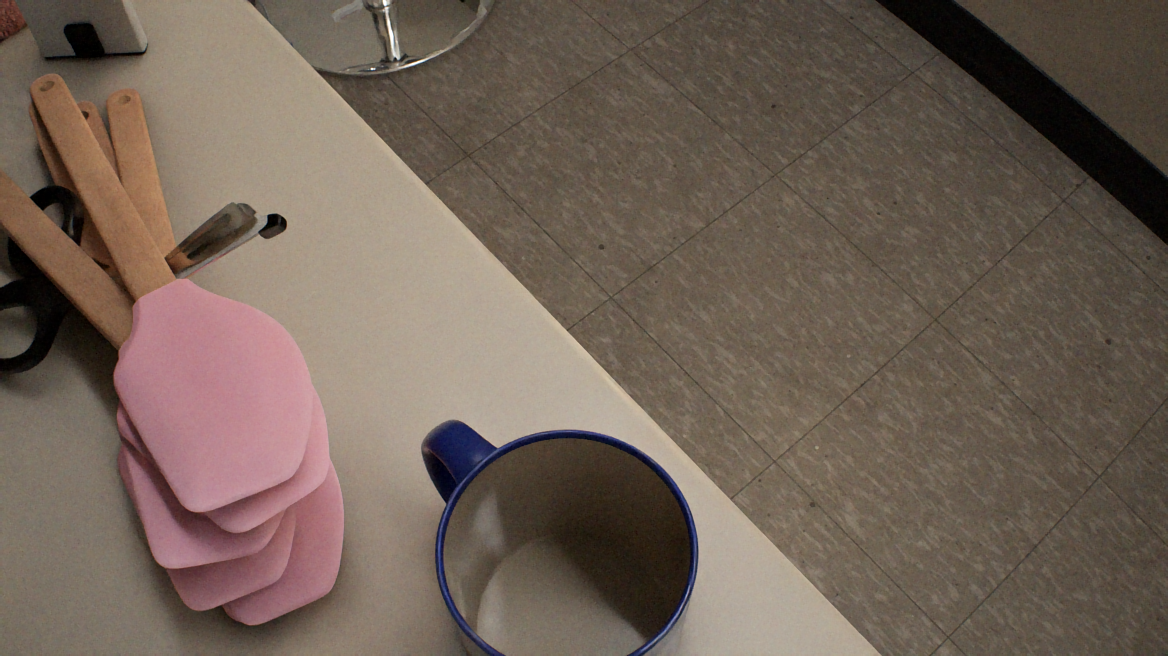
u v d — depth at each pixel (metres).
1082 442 1.467
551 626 0.447
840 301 1.570
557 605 0.451
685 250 1.608
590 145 1.693
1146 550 1.394
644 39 1.790
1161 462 1.451
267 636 0.452
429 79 1.755
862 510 1.429
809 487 1.445
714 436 1.479
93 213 0.471
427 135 1.704
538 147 1.692
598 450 0.391
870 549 1.405
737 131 1.705
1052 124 1.687
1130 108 1.537
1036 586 1.377
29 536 0.470
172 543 0.395
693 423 1.487
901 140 1.699
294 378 0.409
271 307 0.523
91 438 0.492
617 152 1.687
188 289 0.434
